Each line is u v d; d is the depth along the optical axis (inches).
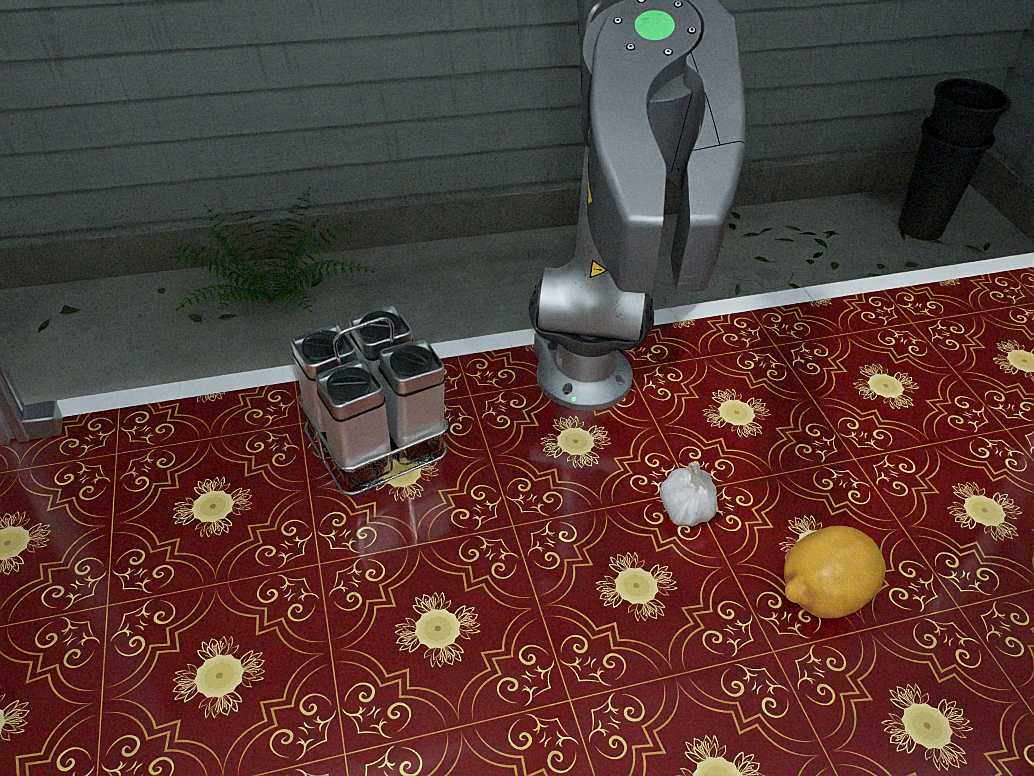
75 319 95.31
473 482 36.10
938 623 32.11
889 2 100.48
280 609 31.75
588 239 35.46
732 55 16.15
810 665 30.80
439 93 95.19
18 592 31.93
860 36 102.03
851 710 29.68
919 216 108.34
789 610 32.32
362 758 28.09
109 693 29.36
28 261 96.99
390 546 33.79
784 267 105.50
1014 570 33.83
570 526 34.69
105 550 33.29
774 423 38.92
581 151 104.04
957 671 30.80
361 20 88.13
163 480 35.72
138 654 30.37
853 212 114.24
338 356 33.50
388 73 92.21
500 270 103.51
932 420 39.33
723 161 15.46
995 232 111.95
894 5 100.83
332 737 28.53
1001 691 30.32
